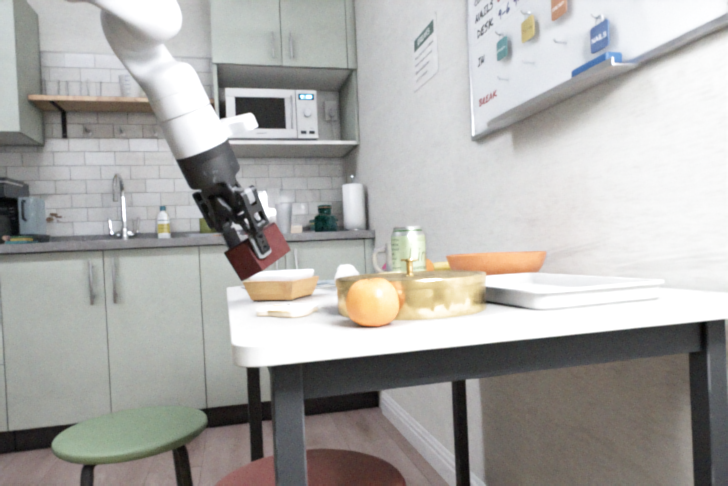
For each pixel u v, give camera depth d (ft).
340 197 10.371
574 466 3.671
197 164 2.192
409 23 6.465
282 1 8.750
